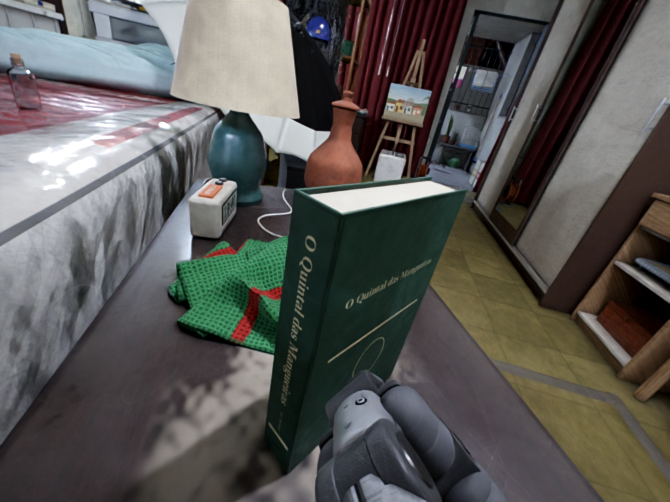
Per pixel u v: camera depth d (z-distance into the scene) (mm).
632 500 822
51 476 186
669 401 1203
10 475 183
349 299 153
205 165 986
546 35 2652
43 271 249
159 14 1102
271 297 353
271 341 314
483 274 1923
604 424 1036
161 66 1229
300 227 135
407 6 3412
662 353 1173
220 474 204
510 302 1668
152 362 270
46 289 253
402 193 175
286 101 532
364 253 142
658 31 1411
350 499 55
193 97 477
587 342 1463
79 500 179
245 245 478
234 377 271
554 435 958
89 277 327
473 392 310
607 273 1479
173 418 231
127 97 1050
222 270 374
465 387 314
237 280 330
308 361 156
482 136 5895
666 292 1200
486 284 1806
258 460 216
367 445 61
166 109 880
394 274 183
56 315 272
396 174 2401
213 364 280
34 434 204
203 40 455
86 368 253
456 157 6374
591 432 996
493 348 1285
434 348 358
